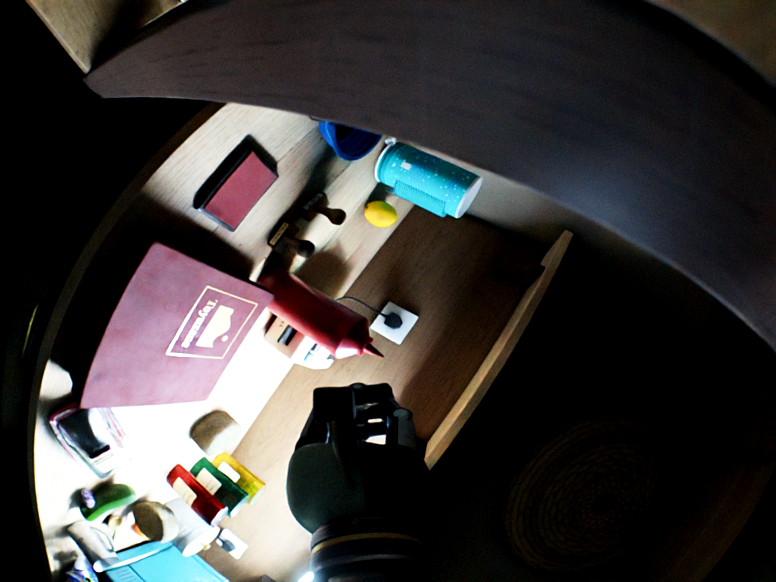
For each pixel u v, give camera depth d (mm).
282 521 587
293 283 451
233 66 53
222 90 66
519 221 718
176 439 431
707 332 563
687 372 607
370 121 55
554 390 657
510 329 584
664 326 662
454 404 656
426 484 150
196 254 293
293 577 518
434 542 558
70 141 438
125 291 206
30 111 226
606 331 685
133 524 345
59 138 392
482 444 617
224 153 276
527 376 656
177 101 526
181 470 448
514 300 720
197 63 56
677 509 462
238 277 344
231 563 533
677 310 594
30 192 380
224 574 514
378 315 747
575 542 470
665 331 657
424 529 575
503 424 646
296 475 142
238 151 290
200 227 305
